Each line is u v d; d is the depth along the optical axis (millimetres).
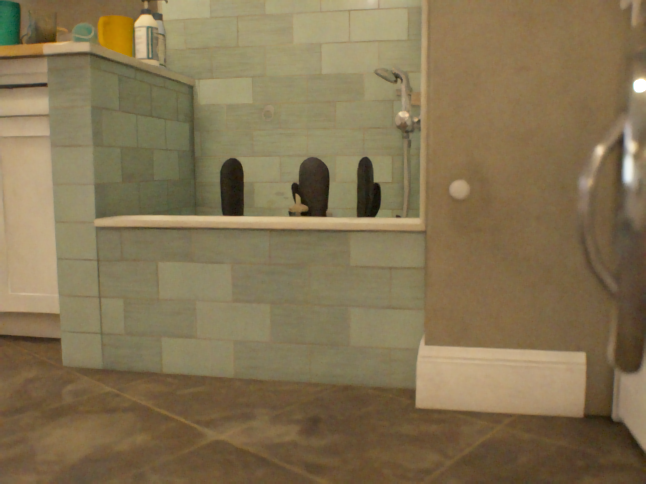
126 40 1789
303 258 1522
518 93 1290
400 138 2122
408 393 1480
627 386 1227
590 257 742
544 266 1321
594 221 1292
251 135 2218
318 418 1336
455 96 1315
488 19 1284
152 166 1933
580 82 1265
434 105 1325
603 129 1267
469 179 1329
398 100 2109
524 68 1282
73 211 1623
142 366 1638
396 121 1522
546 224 1310
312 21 2130
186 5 2206
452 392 1374
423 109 1404
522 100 1290
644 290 714
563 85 1272
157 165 1968
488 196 1326
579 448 1179
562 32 1260
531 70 1280
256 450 1184
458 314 1367
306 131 2179
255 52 2180
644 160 690
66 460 1140
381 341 1510
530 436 1236
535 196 1308
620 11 1235
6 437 1236
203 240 1565
